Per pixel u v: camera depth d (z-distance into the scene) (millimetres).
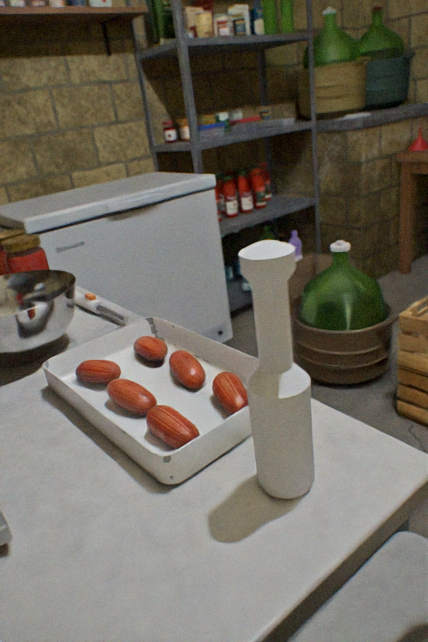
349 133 2633
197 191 2111
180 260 2122
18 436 574
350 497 425
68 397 602
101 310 879
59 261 1783
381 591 302
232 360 631
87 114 2321
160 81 2511
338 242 1881
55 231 1746
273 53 2921
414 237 3169
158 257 2047
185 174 2230
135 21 2353
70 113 2270
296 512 418
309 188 2986
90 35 2239
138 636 336
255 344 2437
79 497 468
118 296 1974
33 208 1869
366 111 3106
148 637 335
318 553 378
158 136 2583
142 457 476
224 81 2754
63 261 1792
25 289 846
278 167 3126
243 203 2732
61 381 602
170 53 2317
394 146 2785
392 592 300
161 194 1937
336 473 454
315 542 388
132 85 2423
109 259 1907
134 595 365
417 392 1667
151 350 673
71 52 2206
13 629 353
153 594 364
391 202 2906
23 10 1855
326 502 423
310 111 2826
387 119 2658
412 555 322
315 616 295
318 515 412
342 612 293
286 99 3076
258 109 2956
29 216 1710
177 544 403
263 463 423
